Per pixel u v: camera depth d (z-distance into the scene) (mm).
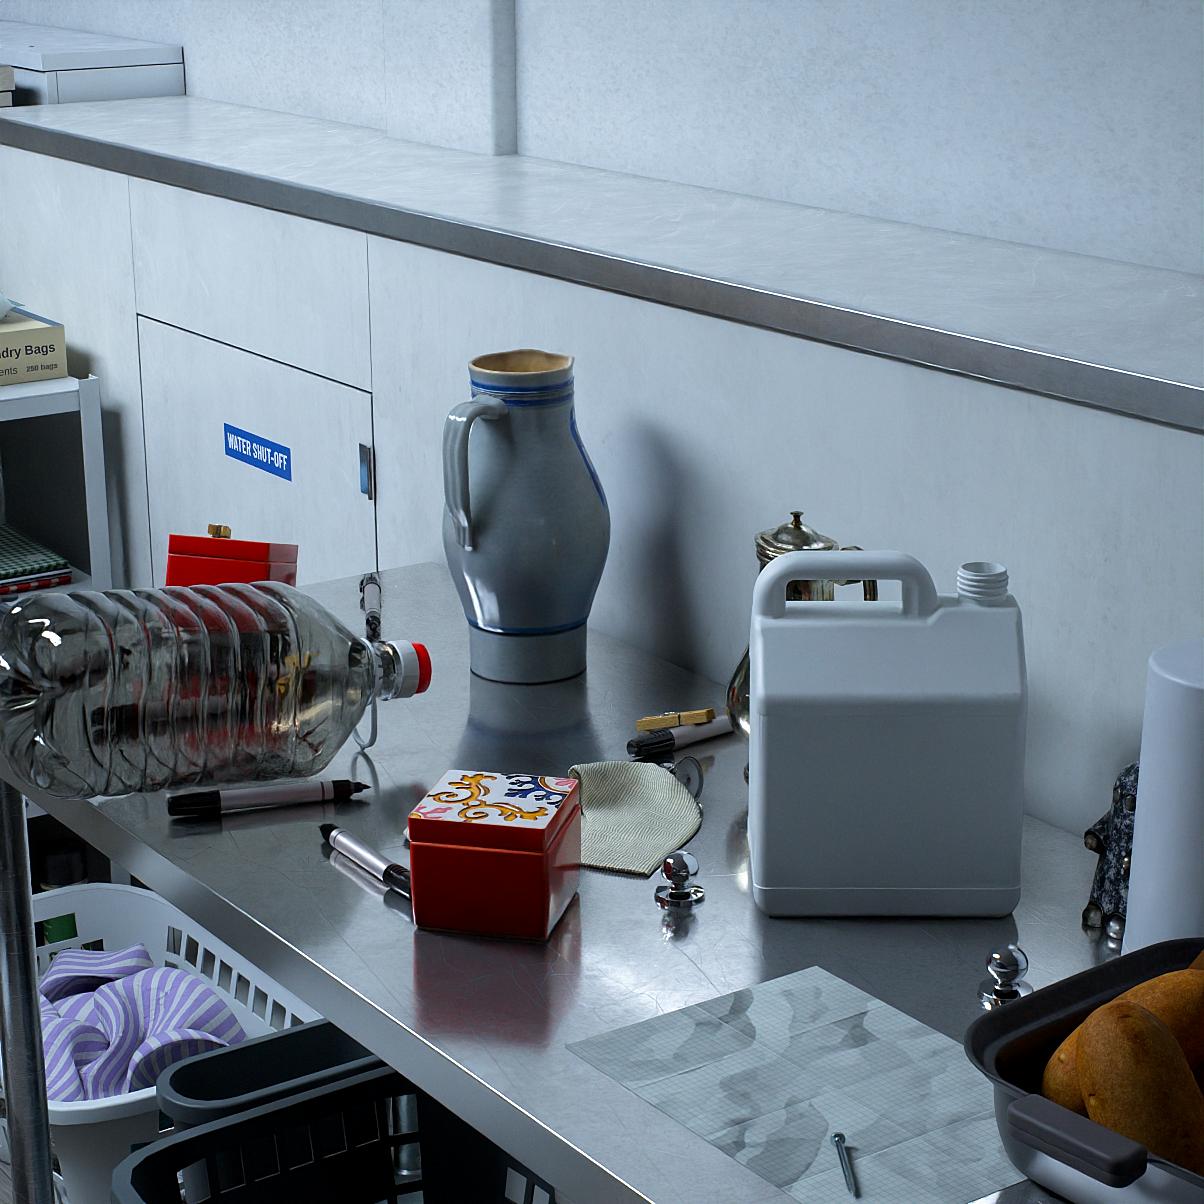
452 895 1828
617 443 2451
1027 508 2001
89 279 3405
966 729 1814
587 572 2345
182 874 1958
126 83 3802
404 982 1761
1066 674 1997
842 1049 1660
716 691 2345
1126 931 1727
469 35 3125
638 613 2471
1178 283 2236
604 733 2239
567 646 2373
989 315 2099
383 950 1812
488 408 2294
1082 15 2341
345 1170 2545
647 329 2378
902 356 2079
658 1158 1527
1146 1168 1364
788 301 2188
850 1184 1487
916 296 2185
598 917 1863
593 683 2370
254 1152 2788
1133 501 1906
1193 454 1849
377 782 2129
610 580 2501
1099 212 2365
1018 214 2452
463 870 1820
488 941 1825
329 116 3514
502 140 3130
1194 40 2238
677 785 2057
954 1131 1555
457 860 1819
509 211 2681
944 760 1821
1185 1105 1419
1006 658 1822
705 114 2825
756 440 2271
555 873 1827
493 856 1811
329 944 1822
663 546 2417
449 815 1825
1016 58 2419
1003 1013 1533
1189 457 1853
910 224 2574
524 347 2557
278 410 3020
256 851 1988
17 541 3512
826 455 2194
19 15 4323
